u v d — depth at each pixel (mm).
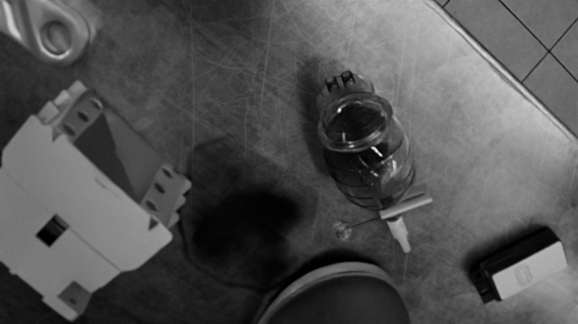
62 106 182
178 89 208
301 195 234
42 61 182
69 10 183
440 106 237
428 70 231
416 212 250
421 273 262
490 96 242
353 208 242
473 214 258
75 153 160
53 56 183
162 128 210
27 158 156
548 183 264
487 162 251
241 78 213
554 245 259
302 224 238
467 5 1161
